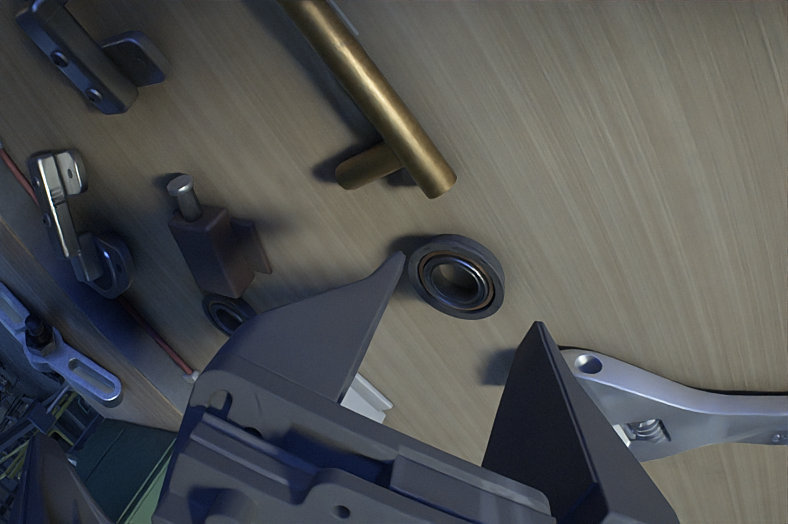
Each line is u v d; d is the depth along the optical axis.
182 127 0.206
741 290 0.149
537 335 0.155
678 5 0.107
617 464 0.107
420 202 0.182
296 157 0.192
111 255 0.275
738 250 0.141
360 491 0.071
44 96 0.233
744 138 0.120
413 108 0.158
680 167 0.134
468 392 0.246
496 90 0.143
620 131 0.135
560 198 0.158
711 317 0.161
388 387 0.272
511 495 0.085
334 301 0.114
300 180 0.199
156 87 0.196
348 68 0.145
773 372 0.163
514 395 0.151
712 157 0.128
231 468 0.073
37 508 0.194
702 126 0.123
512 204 0.167
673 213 0.144
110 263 0.277
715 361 0.172
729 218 0.136
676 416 0.180
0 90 0.247
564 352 0.196
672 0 0.107
